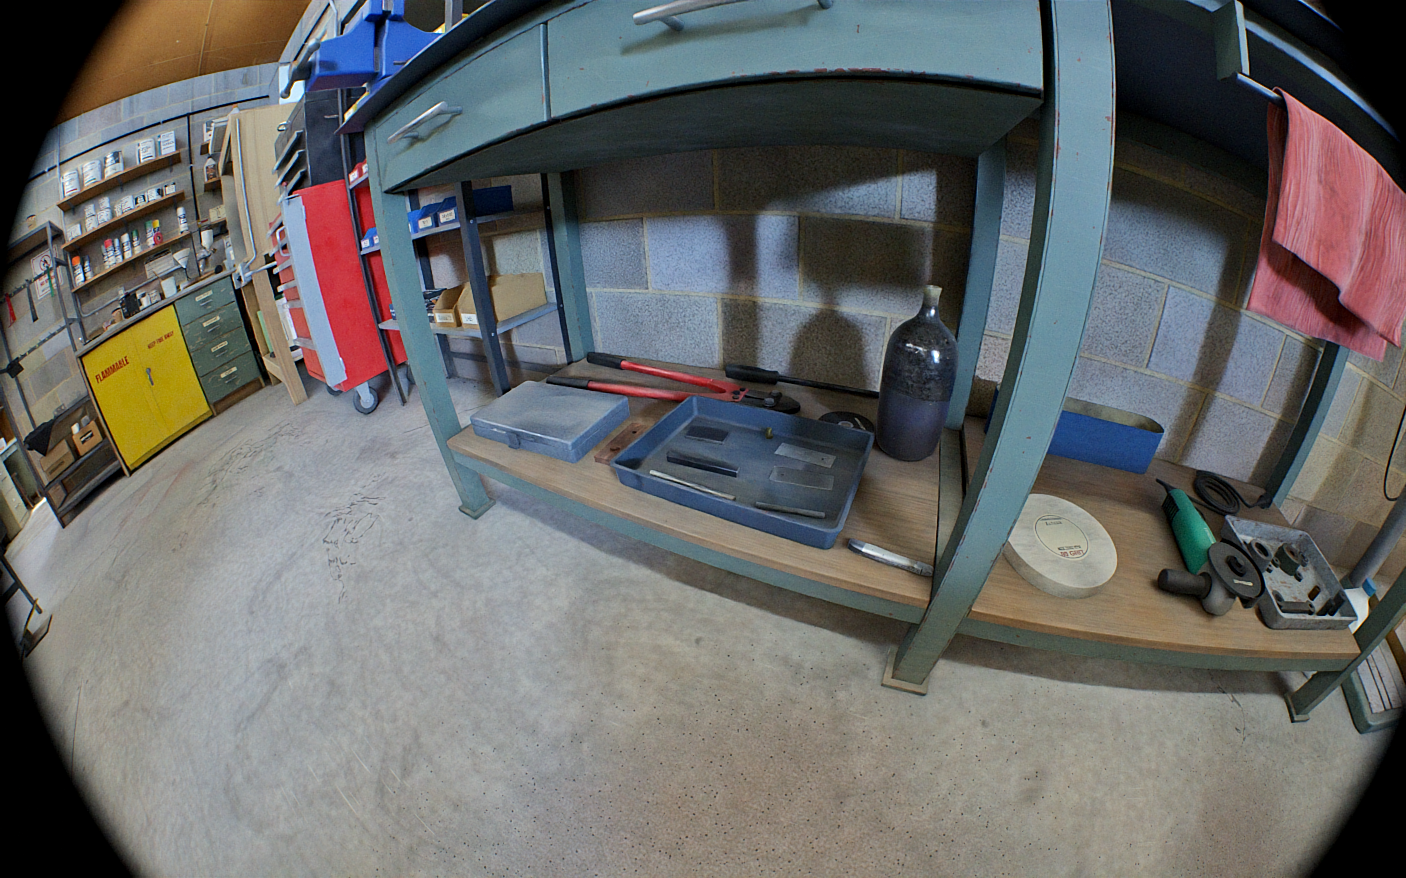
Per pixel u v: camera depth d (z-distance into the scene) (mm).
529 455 760
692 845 374
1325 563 240
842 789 431
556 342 1327
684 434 803
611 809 412
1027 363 295
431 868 285
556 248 1042
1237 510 450
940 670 571
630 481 658
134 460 979
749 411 806
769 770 465
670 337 1130
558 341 1321
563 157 658
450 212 854
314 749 374
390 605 671
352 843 271
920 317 611
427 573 757
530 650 628
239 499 908
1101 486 605
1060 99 186
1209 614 324
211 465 1088
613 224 1029
